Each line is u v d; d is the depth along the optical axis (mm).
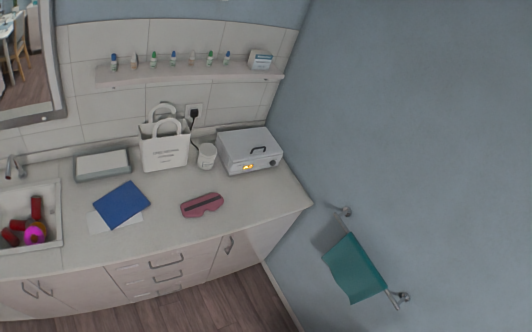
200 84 1088
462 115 578
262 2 917
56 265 652
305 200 1218
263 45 1082
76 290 833
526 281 387
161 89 1008
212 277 1496
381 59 786
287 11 999
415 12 626
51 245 685
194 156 1213
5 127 665
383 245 892
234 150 1166
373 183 909
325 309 1246
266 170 1285
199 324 1382
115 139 1059
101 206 868
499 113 474
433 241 701
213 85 1127
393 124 798
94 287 883
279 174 1291
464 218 600
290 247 1465
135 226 878
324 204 1165
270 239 1390
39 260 632
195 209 995
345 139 1001
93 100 871
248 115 1385
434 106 654
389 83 781
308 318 1401
